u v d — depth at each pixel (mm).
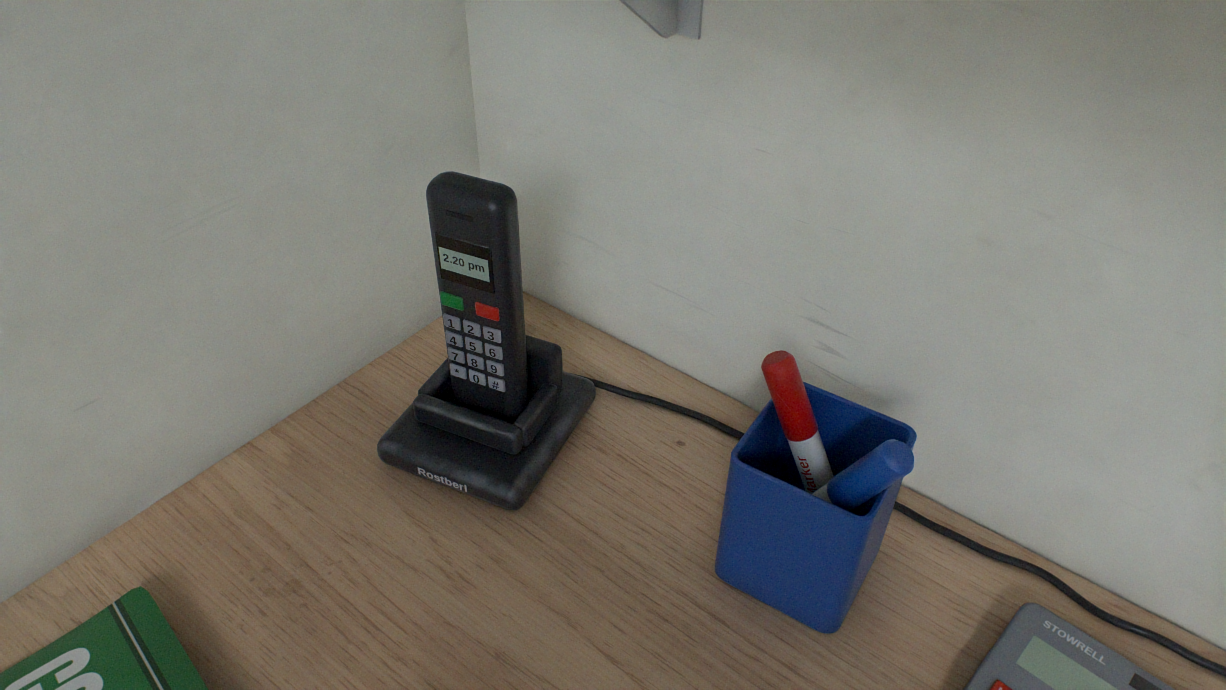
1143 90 353
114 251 450
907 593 475
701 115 496
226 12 446
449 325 501
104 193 434
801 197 482
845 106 438
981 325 452
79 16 393
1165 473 429
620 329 637
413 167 593
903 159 433
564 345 629
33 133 398
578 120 558
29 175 403
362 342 622
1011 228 416
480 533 501
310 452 546
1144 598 472
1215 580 441
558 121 570
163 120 443
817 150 461
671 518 511
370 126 549
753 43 453
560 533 502
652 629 455
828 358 527
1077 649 429
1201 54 335
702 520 510
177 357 506
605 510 515
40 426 457
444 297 489
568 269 640
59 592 467
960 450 500
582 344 630
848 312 501
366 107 541
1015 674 420
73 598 464
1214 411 399
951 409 490
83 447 482
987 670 422
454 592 470
